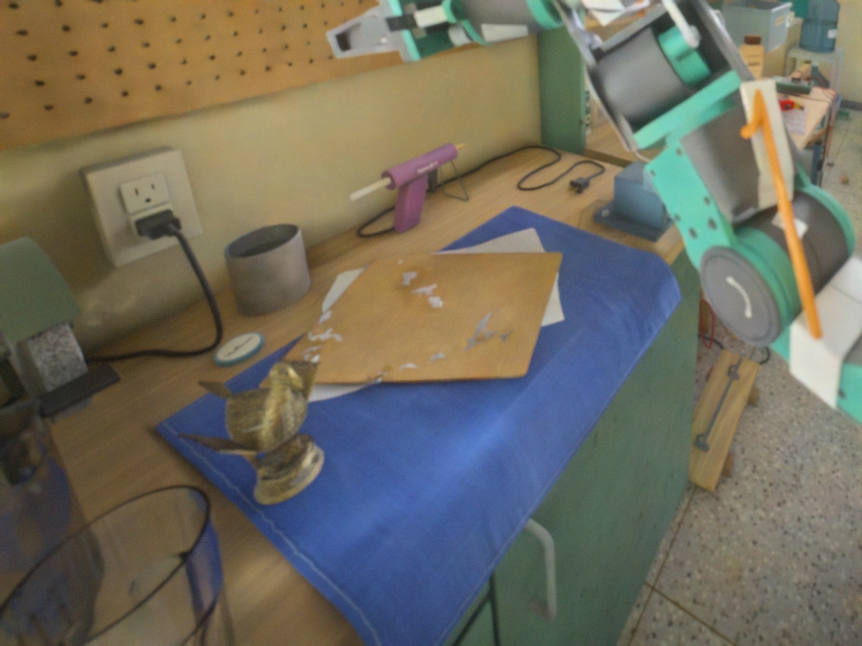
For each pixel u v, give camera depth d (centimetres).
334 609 34.8
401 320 59.5
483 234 77.7
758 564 108.0
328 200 74.4
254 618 34.2
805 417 142.1
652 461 90.2
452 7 28.9
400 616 35.6
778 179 25.6
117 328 55.5
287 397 39.4
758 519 116.4
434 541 39.0
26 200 48.1
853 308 24.2
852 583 105.7
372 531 39.1
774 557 109.4
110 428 46.0
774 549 110.9
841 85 416.1
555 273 69.1
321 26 67.7
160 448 44.6
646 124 29.7
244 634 33.4
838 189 276.8
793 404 145.9
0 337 39.9
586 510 68.6
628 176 81.5
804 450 132.9
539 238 77.4
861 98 411.2
